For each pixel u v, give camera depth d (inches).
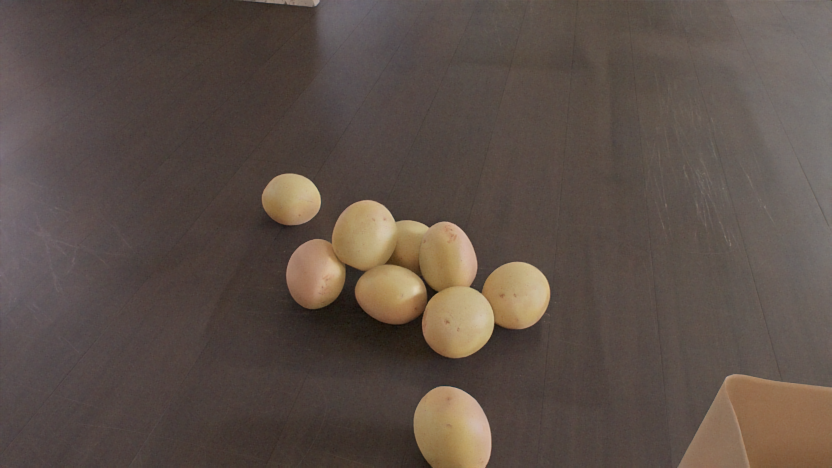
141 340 27.41
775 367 26.56
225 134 41.40
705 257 32.12
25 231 33.24
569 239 33.16
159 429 23.93
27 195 35.79
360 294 27.24
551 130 42.24
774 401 12.21
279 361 26.57
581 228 33.91
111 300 29.30
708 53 52.66
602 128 42.51
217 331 27.86
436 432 20.78
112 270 30.92
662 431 24.07
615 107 44.92
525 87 47.31
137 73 48.55
